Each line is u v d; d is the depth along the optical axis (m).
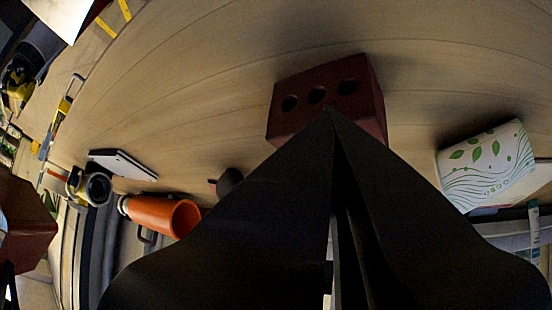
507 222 0.349
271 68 0.143
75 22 0.149
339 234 0.051
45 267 2.183
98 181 0.427
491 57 0.079
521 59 0.062
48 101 1.236
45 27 0.228
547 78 0.053
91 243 0.820
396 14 0.085
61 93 1.190
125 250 0.929
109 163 0.348
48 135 1.670
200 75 0.152
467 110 0.135
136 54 0.122
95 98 0.167
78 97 0.159
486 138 0.134
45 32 0.241
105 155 0.310
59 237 1.953
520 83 0.079
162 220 0.528
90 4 0.136
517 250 0.356
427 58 0.106
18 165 1.829
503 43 0.063
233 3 0.093
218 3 0.092
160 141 0.272
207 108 0.195
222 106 0.191
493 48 0.072
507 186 0.121
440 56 0.100
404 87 0.137
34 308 0.795
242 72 0.148
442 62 0.104
